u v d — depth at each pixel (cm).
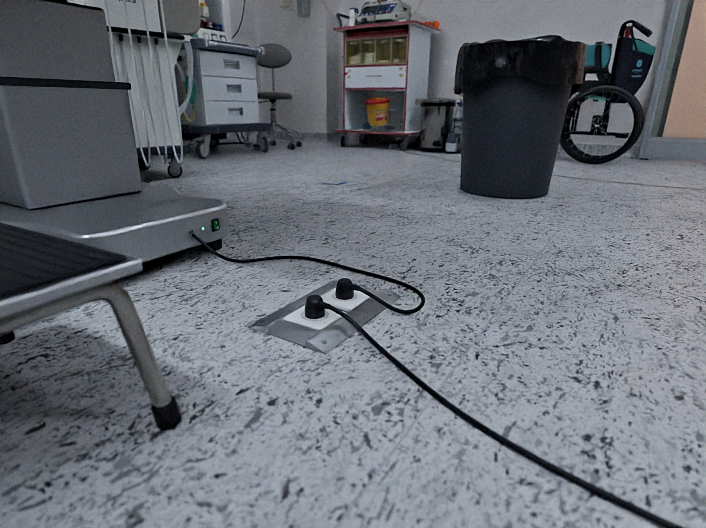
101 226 94.8
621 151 299.9
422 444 52.4
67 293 41.7
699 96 315.0
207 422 55.6
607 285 99.7
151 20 206.7
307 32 442.1
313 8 431.4
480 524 42.4
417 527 42.1
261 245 125.3
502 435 53.9
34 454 50.3
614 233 140.9
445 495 45.5
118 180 124.7
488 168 190.2
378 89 388.2
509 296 93.4
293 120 481.0
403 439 53.1
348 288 87.4
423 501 44.8
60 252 48.0
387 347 73.2
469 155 196.5
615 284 100.3
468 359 70.0
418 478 47.6
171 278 101.1
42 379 63.8
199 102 312.6
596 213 167.2
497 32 375.1
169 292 93.6
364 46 391.2
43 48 105.4
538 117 178.2
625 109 343.8
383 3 382.2
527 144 182.0
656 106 327.7
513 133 181.0
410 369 67.2
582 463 49.8
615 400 60.6
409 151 384.8
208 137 315.9
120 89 120.5
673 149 329.3
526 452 50.3
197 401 59.5
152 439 52.7
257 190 204.6
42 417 56.2
